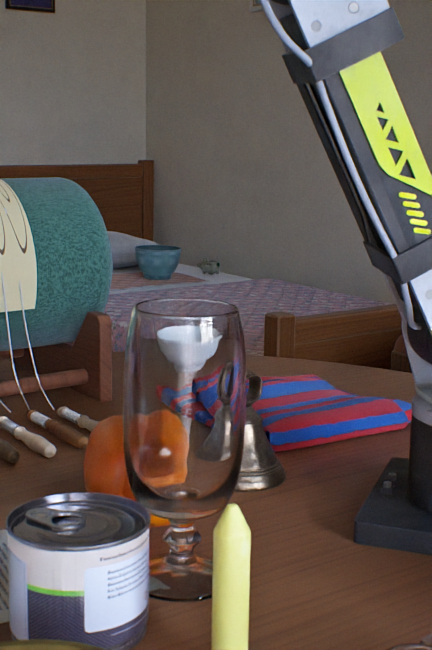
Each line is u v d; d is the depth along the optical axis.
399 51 3.095
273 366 1.148
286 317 2.157
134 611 0.526
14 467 0.803
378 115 0.607
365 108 0.605
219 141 3.860
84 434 0.890
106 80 4.109
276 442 0.834
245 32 3.669
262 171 3.675
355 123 0.607
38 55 3.917
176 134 4.081
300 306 3.020
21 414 0.947
